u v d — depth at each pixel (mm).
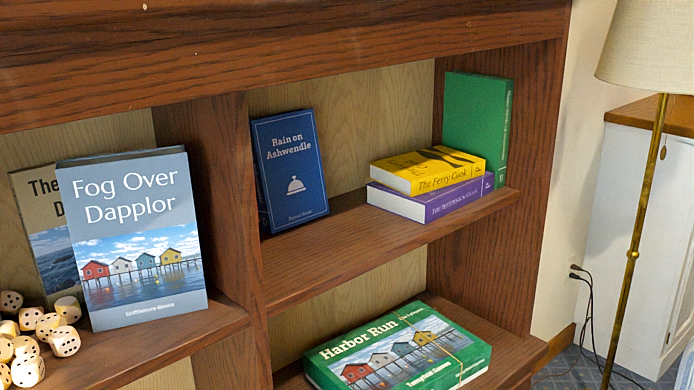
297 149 1019
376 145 1221
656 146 1567
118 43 508
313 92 1064
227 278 810
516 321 1294
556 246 2026
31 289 814
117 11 472
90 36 489
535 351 1250
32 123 477
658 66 1352
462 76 1181
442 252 1419
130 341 725
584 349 2335
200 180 789
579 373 2197
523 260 1233
